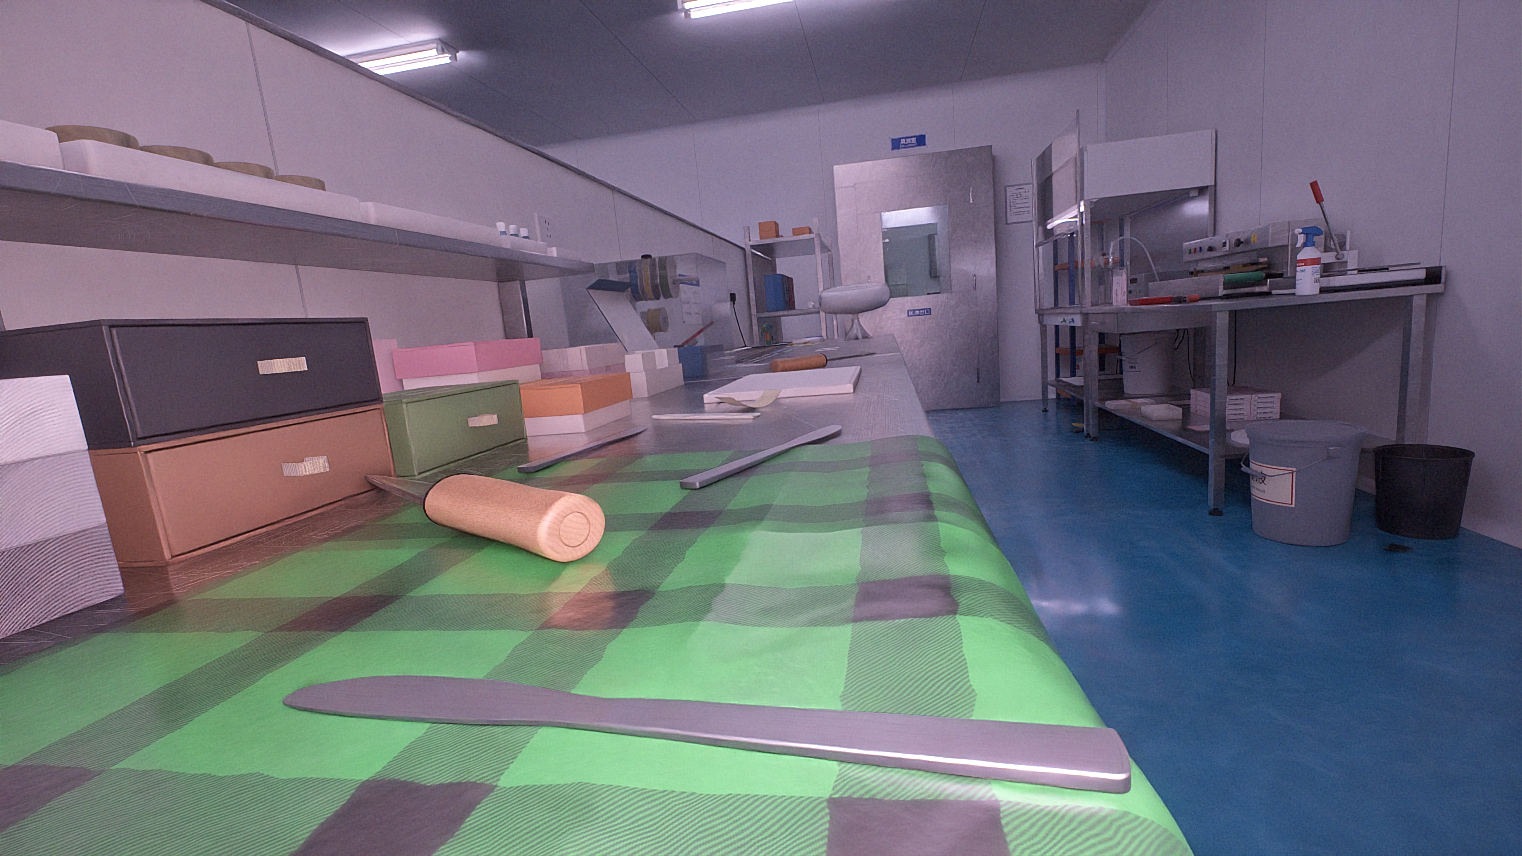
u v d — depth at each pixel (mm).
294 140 890
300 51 908
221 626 252
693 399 958
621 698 171
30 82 613
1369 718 1300
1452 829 1027
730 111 5810
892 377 1015
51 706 200
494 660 204
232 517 381
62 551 285
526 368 819
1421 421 2393
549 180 1577
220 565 339
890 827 123
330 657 217
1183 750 1259
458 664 204
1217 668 1518
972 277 5552
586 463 522
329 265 904
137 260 693
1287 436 2115
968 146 5685
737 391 887
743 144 5990
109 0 681
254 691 198
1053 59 5263
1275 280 2812
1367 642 1567
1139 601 1882
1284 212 3129
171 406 353
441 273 1106
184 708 192
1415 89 2328
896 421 597
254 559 344
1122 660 1588
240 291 803
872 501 332
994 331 5637
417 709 176
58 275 626
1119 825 120
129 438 334
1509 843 993
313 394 439
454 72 4479
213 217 574
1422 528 2122
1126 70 4959
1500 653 1474
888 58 4934
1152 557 2184
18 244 598
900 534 272
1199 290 3051
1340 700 1364
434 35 3936
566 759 152
